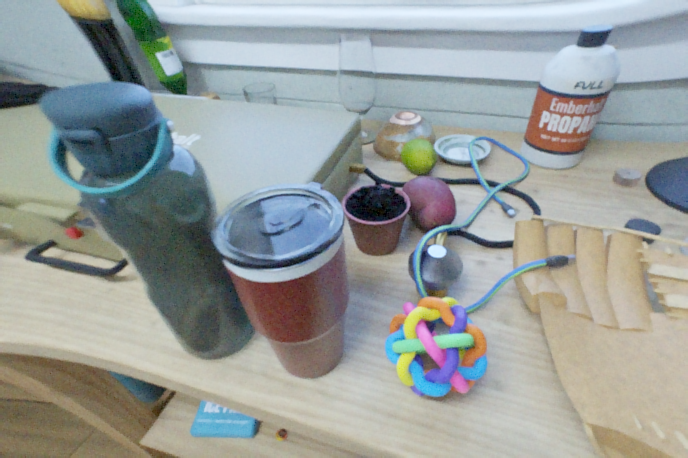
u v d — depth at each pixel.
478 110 0.732
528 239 0.388
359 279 0.429
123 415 0.883
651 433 0.264
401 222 0.421
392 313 0.389
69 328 0.395
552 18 0.559
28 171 0.453
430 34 0.655
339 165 0.505
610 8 0.541
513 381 0.327
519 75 0.653
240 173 0.433
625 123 0.669
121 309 0.411
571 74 0.505
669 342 0.318
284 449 0.912
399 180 0.595
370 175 0.547
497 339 0.360
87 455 1.136
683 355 0.309
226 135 0.517
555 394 0.316
